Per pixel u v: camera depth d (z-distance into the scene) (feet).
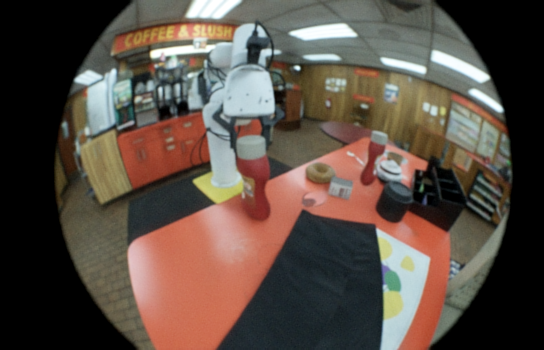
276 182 1.618
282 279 0.730
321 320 0.511
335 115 17.174
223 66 1.092
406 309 0.438
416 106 10.001
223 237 0.981
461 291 0.299
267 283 0.690
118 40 1.748
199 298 0.567
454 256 2.552
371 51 7.399
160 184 6.057
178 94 5.436
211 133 1.591
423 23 1.826
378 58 8.404
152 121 5.192
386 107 12.440
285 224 1.133
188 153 6.648
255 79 0.895
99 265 1.643
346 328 0.449
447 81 5.487
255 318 0.513
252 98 0.909
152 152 5.260
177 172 6.761
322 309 0.569
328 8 3.429
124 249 2.713
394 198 1.047
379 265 0.771
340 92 15.517
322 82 16.631
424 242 0.852
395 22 2.791
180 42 4.391
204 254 0.835
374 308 0.518
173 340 0.278
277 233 1.055
